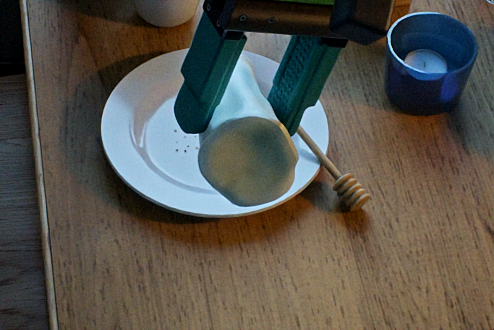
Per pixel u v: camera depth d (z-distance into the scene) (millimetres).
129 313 1080
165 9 1252
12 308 1421
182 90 828
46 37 1269
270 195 815
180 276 1106
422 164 1196
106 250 1118
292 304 1095
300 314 1089
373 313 1094
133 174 1148
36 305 1425
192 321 1079
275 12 770
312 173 1158
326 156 1196
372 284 1112
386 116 1230
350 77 1259
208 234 1134
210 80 799
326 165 1161
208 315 1083
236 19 763
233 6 756
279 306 1093
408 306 1100
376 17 697
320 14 784
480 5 1330
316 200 1164
